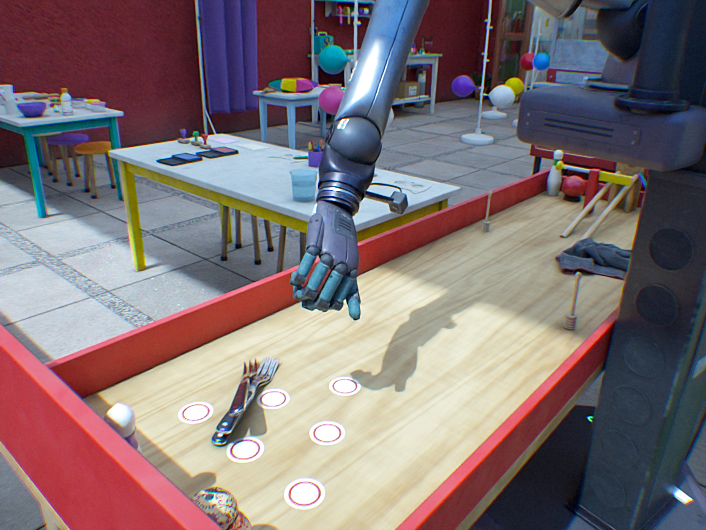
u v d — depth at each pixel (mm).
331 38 6295
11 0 4079
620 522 985
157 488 402
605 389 952
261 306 1039
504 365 923
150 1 4865
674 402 878
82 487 514
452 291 1175
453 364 923
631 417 923
